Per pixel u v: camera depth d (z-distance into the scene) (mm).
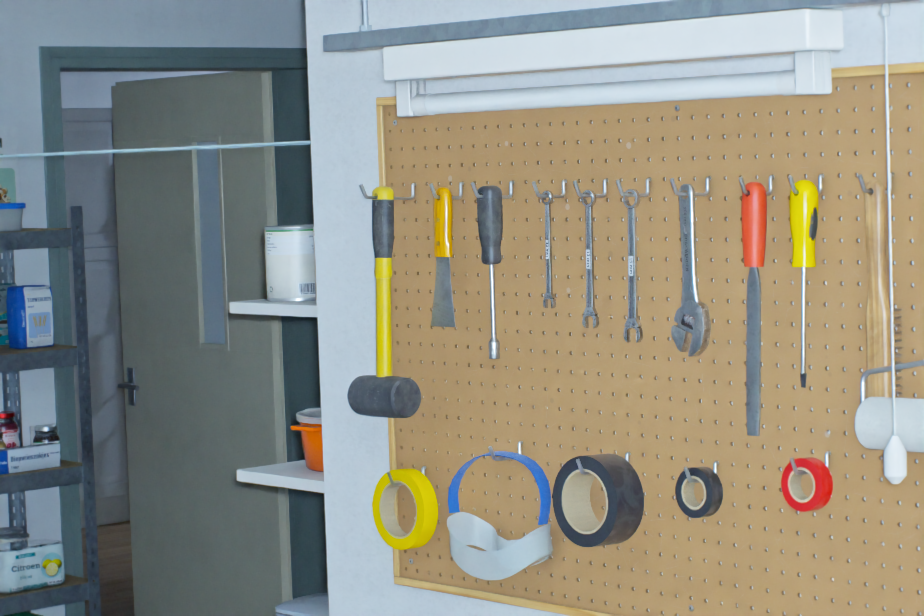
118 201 8043
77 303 6113
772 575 2745
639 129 2856
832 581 2679
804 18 2247
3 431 6311
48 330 6165
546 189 2988
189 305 7739
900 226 2567
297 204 7254
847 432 2644
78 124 11357
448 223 3075
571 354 2980
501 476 3093
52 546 6114
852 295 2625
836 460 2659
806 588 2707
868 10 2607
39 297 6144
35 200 6491
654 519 2885
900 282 2573
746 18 2302
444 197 3074
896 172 2566
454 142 3116
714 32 2336
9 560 6025
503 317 3068
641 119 2853
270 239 3595
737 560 2785
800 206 2610
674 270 2829
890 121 2567
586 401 2961
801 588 2713
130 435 8091
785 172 2686
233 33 6941
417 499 3148
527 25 2551
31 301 6126
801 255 2615
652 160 2844
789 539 2721
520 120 3016
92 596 6170
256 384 7465
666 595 2879
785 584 2731
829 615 2684
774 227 2704
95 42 6612
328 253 3376
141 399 8017
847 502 2652
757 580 2763
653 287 2858
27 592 6047
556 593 3029
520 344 3046
